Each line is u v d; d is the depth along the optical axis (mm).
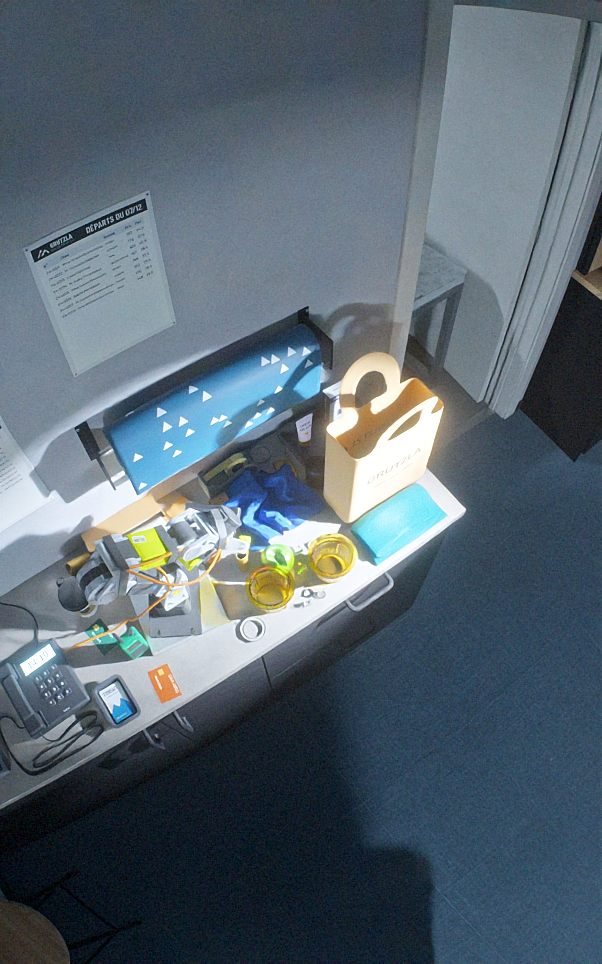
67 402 1090
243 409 1265
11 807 1221
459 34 1580
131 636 1235
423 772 1967
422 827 1853
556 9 897
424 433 1361
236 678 1459
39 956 1073
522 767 1954
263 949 1593
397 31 820
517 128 1678
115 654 1316
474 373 2747
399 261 1394
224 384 1198
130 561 1052
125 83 662
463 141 1952
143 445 1153
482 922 1622
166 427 1164
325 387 1637
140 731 1328
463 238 2302
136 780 1748
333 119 937
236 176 930
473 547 2448
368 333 1564
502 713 2074
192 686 1281
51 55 552
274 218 1063
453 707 2096
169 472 1275
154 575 1192
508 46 1446
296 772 1977
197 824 1862
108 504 1415
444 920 1641
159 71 676
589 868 1695
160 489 1511
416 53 887
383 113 984
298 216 1094
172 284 1041
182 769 1974
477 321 2525
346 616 1660
